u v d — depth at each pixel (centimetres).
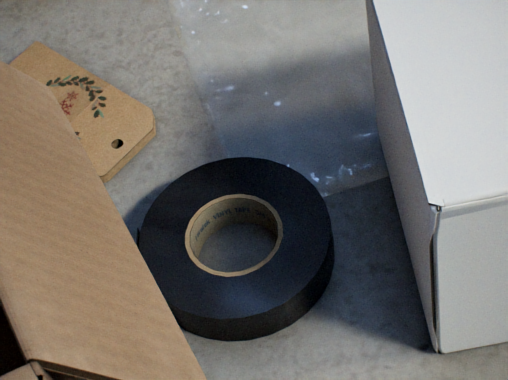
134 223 53.3
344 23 58.5
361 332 48.3
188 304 48.1
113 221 45.9
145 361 39.5
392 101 43.8
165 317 43.2
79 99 57.4
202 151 55.1
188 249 49.7
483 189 38.8
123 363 38.2
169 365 40.6
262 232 51.9
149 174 54.8
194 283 48.6
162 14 60.8
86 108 57.0
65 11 62.0
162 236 50.2
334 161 53.6
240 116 56.0
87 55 59.9
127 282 42.9
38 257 39.0
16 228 39.3
